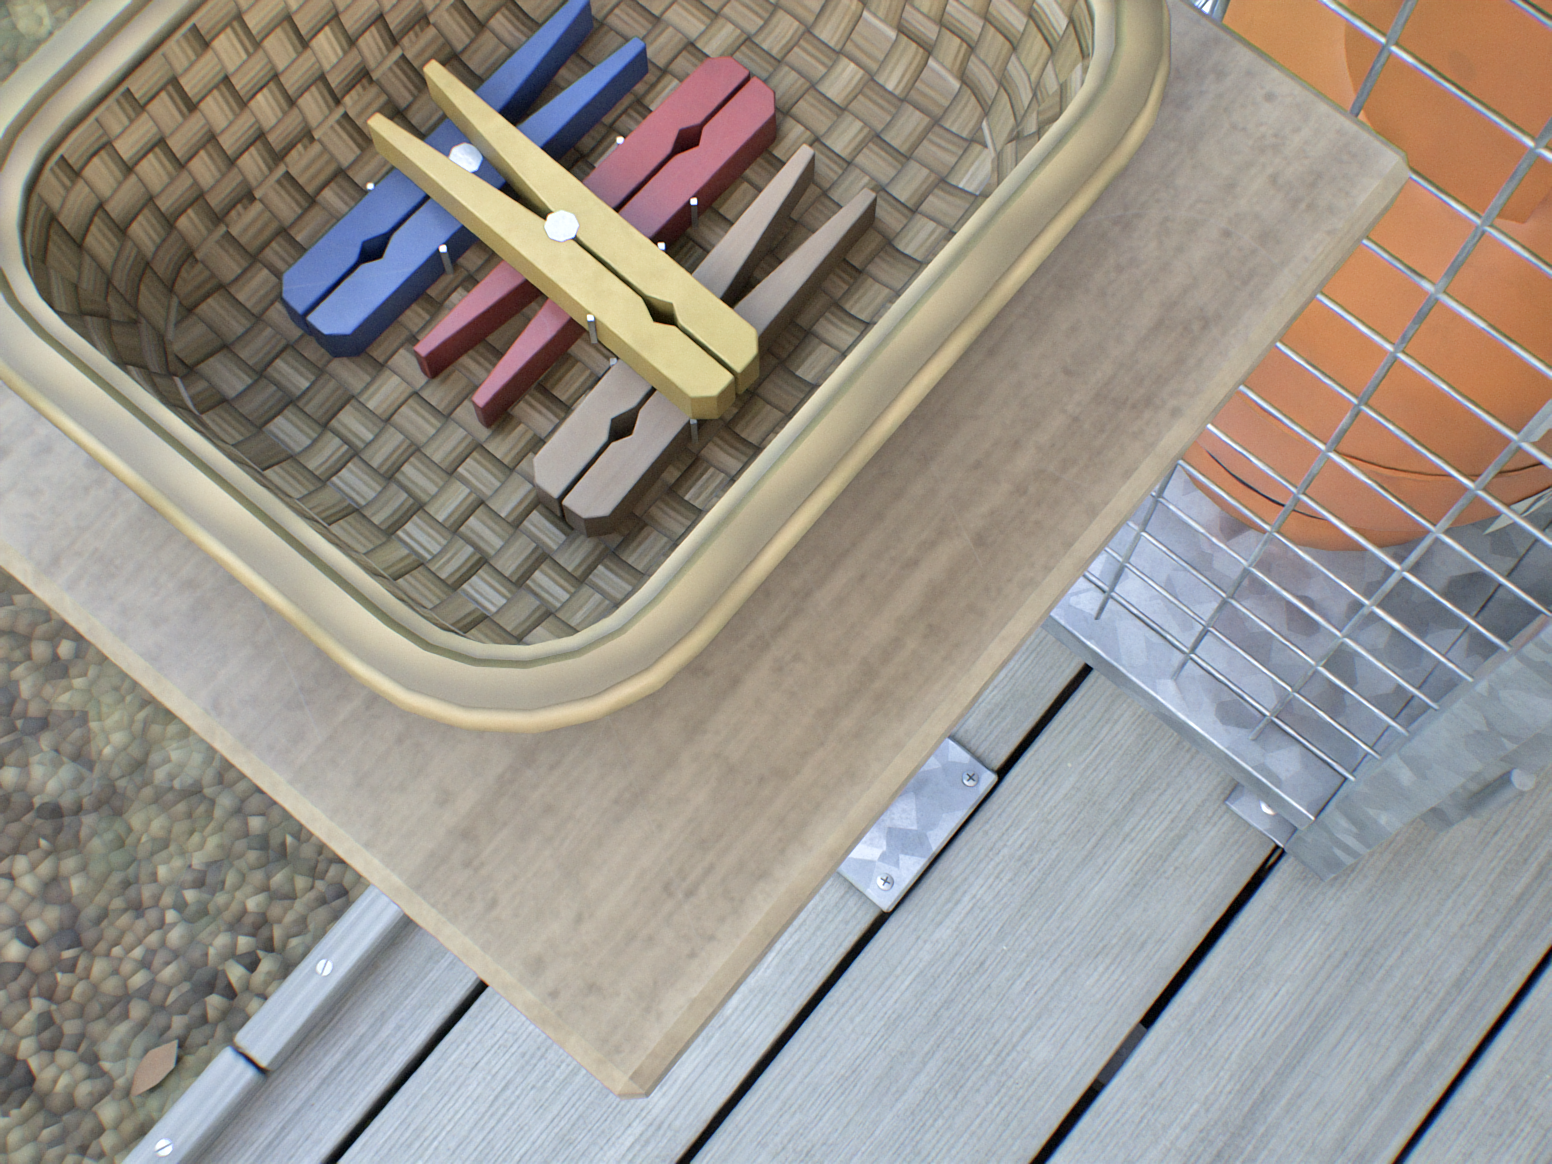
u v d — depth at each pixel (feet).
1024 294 1.297
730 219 1.288
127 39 1.126
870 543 1.254
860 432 1.066
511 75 1.276
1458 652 4.093
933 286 1.087
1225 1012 4.167
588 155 1.299
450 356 1.250
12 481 1.260
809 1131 4.100
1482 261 3.105
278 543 1.045
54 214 1.151
